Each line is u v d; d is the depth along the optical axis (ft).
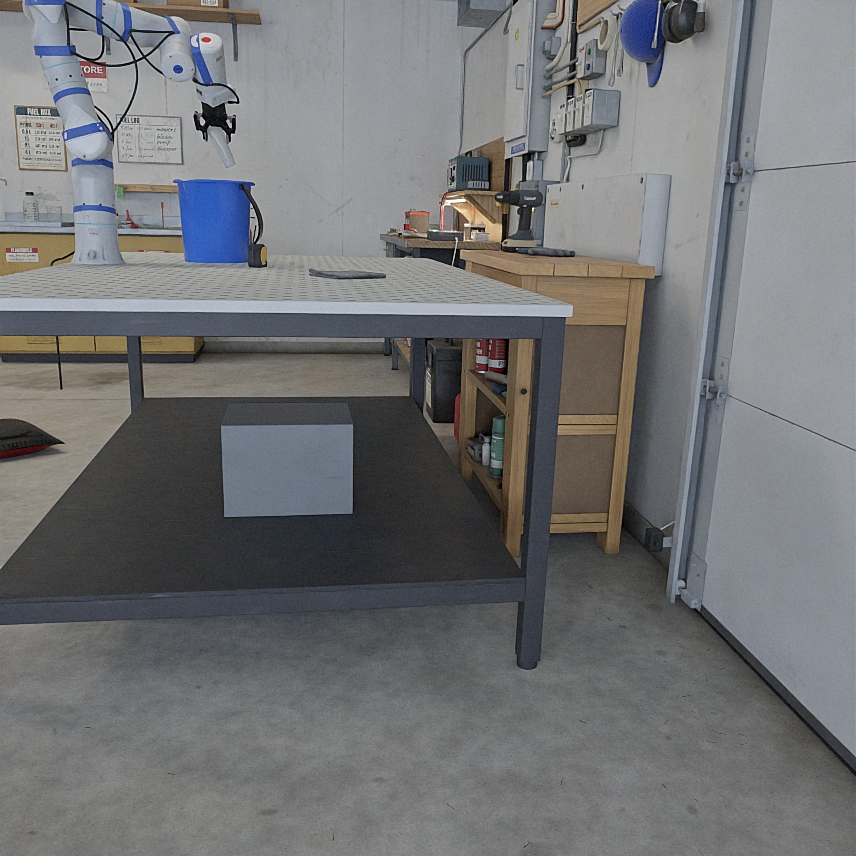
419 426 9.984
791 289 5.521
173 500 7.128
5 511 8.793
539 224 11.199
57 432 12.000
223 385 15.693
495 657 6.184
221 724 5.244
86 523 6.530
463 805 4.585
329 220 18.966
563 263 7.255
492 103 15.317
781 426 5.667
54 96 7.357
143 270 7.247
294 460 6.745
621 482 8.014
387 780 4.773
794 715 5.535
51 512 6.739
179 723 5.236
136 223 18.203
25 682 5.616
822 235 5.168
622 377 7.725
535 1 11.163
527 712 5.493
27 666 5.816
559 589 7.379
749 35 6.063
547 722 5.388
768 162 5.769
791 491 5.550
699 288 7.212
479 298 5.559
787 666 5.593
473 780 4.798
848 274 4.920
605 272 7.307
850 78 4.857
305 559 5.996
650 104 8.198
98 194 7.785
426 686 5.766
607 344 7.641
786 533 5.610
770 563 5.809
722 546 6.498
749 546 6.092
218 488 7.482
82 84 7.396
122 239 16.853
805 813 4.584
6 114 17.321
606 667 6.089
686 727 5.373
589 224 9.252
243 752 4.976
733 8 5.981
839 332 5.017
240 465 6.679
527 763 4.966
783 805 4.647
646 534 7.305
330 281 6.619
